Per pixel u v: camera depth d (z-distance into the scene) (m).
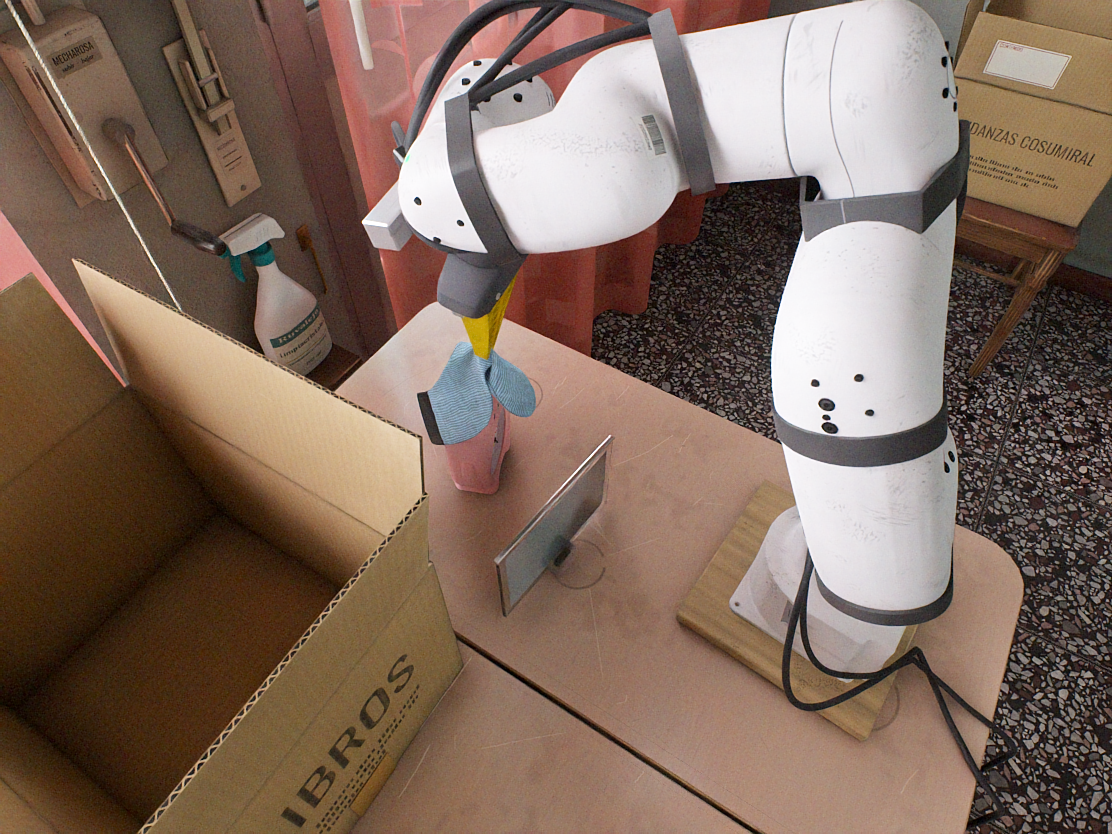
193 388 0.579
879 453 0.358
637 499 0.828
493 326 0.628
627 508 0.821
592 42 0.411
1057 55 1.365
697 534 0.800
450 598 0.756
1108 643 1.474
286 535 0.726
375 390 0.932
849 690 0.647
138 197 0.878
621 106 0.370
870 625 0.640
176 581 0.766
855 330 0.332
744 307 2.085
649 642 0.725
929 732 0.670
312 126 1.089
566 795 0.641
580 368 0.953
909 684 0.697
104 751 0.663
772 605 0.688
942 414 0.349
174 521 0.765
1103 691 1.415
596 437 0.883
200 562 0.780
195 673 0.707
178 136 0.889
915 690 0.694
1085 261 2.050
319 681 0.436
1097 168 1.467
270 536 0.769
